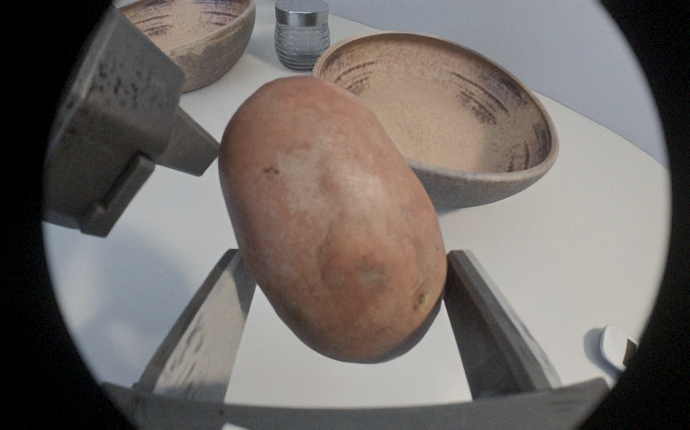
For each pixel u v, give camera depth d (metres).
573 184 0.430
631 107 0.514
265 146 0.070
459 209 0.367
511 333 0.065
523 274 0.317
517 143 0.378
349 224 0.071
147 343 0.226
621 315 0.293
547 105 0.588
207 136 0.124
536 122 0.358
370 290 0.073
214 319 0.072
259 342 0.243
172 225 0.302
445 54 0.452
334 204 0.070
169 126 0.061
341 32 0.684
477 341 0.075
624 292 0.314
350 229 0.071
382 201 0.075
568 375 0.248
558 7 0.484
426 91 0.475
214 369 0.070
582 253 0.345
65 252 0.261
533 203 0.391
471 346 0.079
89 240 0.275
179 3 0.516
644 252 0.359
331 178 0.070
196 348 0.062
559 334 0.275
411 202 0.081
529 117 0.374
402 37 0.437
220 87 0.477
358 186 0.073
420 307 0.083
